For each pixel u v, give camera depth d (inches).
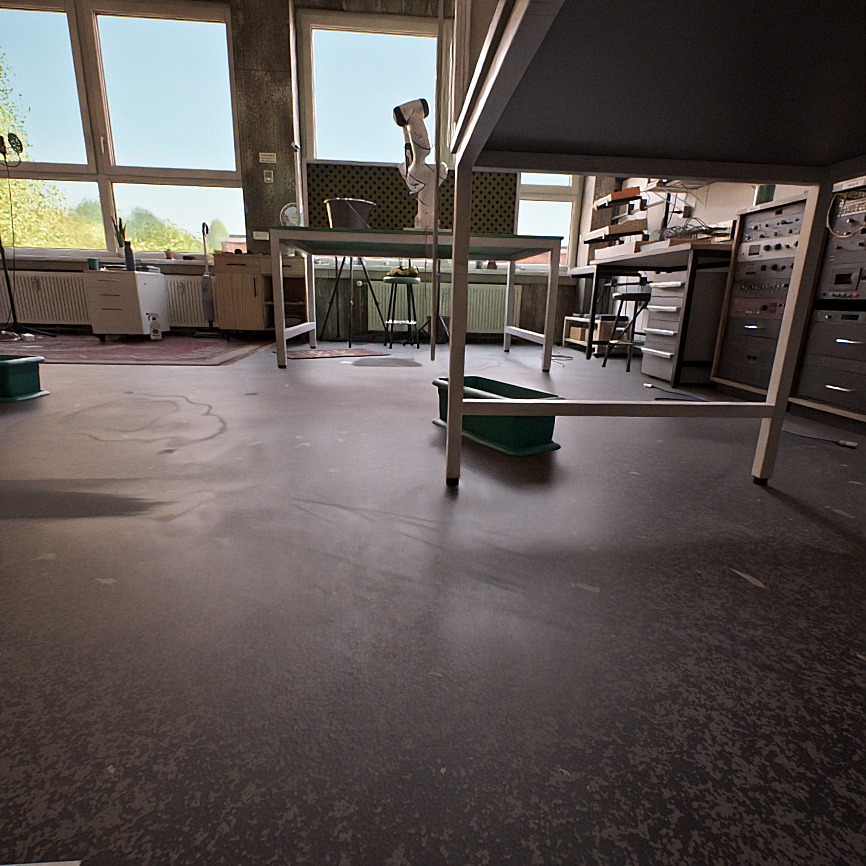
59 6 176.09
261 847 16.92
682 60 25.67
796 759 20.74
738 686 24.64
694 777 19.84
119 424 69.19
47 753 20.11
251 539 38.01
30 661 25.03
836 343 77.71
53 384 96.31
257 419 73.92
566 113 33.39
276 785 19.07
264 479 50.28
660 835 17.64
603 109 32.52
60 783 18.91
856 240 74.52
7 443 59.53
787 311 48.42
